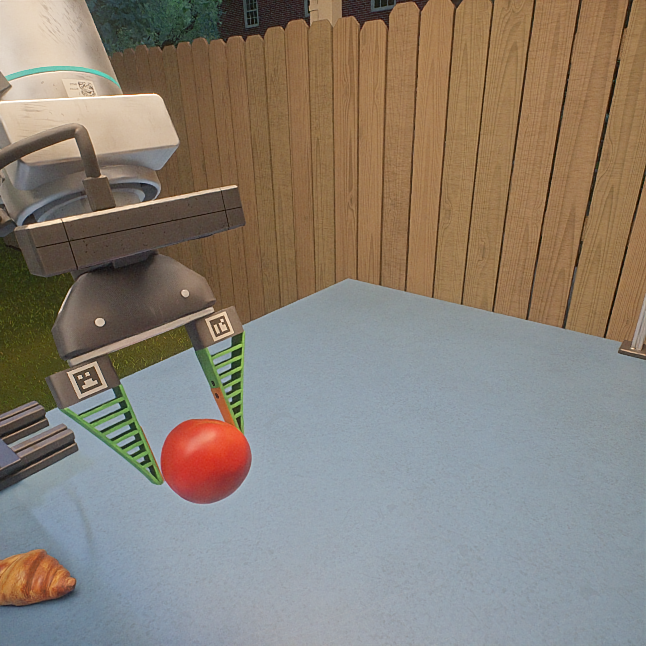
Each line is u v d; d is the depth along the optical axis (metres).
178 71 2.848
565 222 1.788
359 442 0.807
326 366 1.049
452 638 0.506
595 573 0.572
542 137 1.741
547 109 1.701
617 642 0.498
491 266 2.026
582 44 1.575
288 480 0.728
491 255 2.010
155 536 0.638
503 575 0.573
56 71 0.284
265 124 2.554
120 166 0.298
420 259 2.232
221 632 0.518
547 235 1.843
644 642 0.498
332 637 0.510
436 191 2.069
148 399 0.945
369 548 0.612
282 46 2.321
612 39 1.522
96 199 0.257
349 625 0.522
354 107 2.183
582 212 1.741
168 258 0.340
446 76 1.882
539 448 0.782
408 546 0.614
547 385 0.957
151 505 0.689
